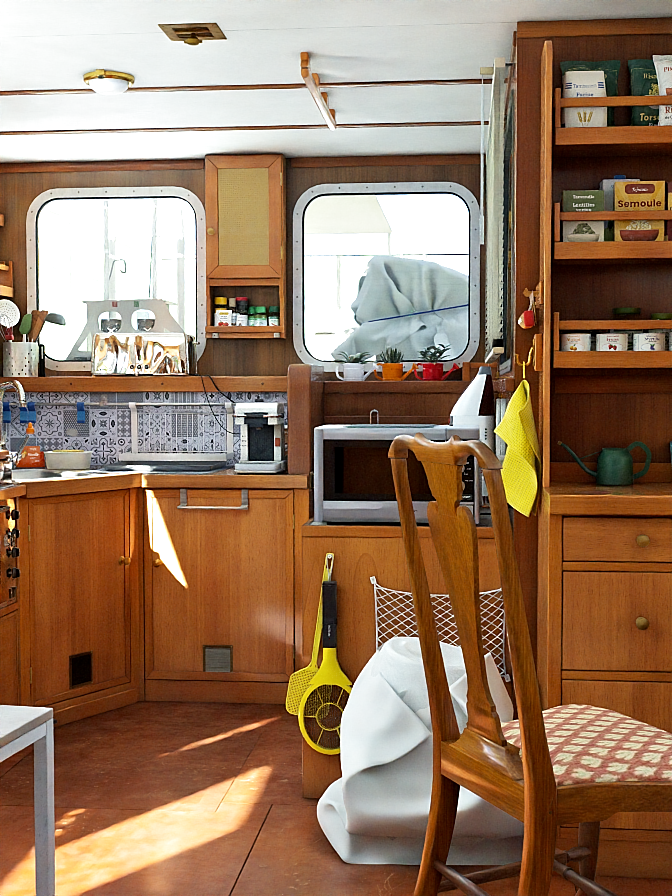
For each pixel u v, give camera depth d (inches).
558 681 112.82
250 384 193.06
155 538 176.26
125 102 162.44
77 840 122.59
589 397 128.03
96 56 139.95
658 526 111.31
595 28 126.02
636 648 112.00
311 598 134.10
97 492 169.36
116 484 171.05
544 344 120.37
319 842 121.99
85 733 160.65
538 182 127.51
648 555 111.52
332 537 133.57
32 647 160.32
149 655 176.98
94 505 169.17
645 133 118.89
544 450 120.82
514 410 123.28
